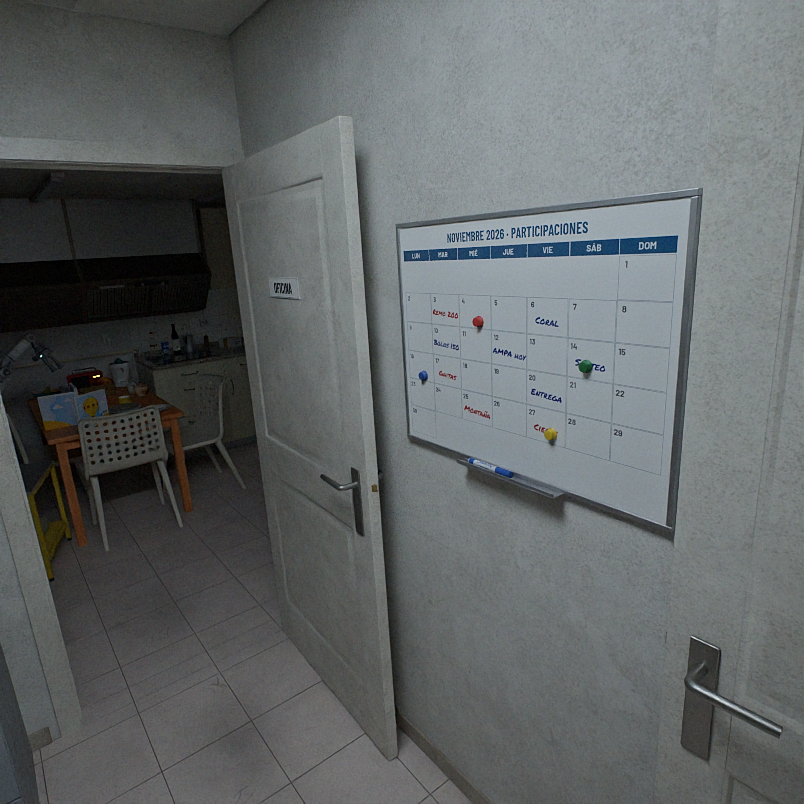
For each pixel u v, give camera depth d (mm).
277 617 2733
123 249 4524
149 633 2670
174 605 2876
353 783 1853
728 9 690
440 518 1604
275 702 2210
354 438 1651
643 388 1007
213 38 2006
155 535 3631
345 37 1500
